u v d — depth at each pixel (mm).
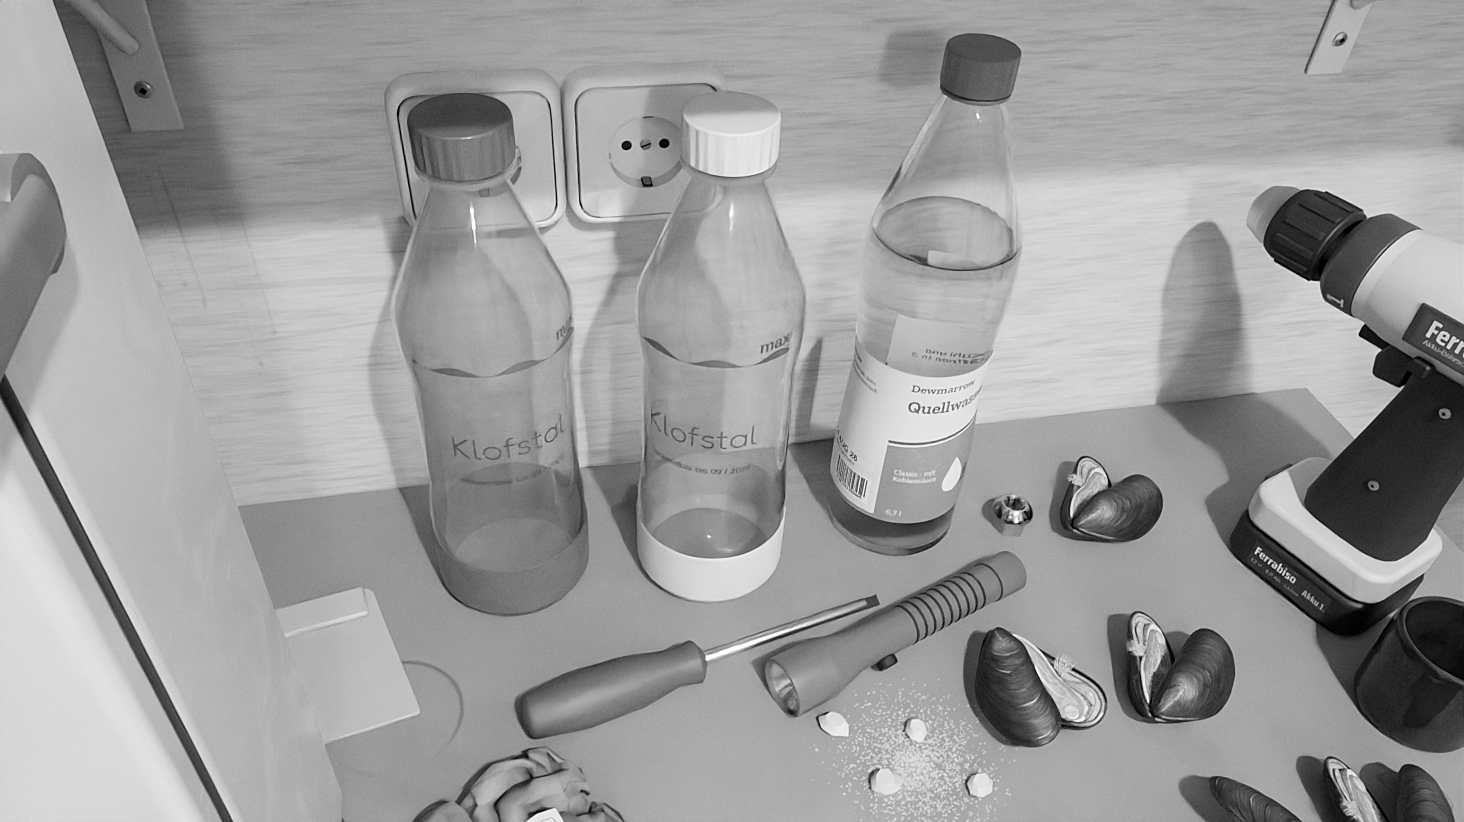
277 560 607
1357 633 597
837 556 629
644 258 585
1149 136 601
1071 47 555
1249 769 535
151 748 260
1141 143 603
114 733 250
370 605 584
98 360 249
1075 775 528
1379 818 505
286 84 484
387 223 540
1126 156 607
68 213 241
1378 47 594
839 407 690
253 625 357
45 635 225
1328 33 577
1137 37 559
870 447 584
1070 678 553
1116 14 548
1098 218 632
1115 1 543
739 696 554
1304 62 591
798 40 521
